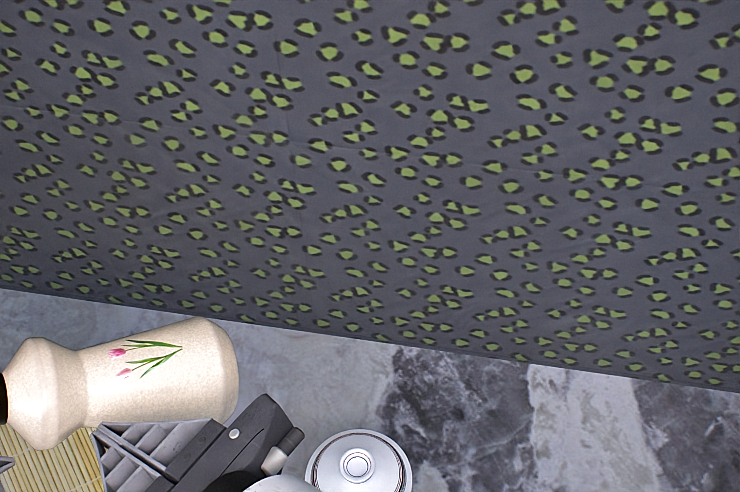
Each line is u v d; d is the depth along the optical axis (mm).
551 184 902
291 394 1132
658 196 892
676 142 837
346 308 1113
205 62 853
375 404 1125
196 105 896
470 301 1064
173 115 911
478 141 874
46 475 1091
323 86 852
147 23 829
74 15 835
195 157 953
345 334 1156
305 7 789
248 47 831
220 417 783
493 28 775
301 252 1044
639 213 913
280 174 952
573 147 861
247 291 1119
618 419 1110
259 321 1164
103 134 948
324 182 951
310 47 820
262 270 1082
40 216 1070
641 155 856
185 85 879
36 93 918
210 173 968
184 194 1000
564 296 1030
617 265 977
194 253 1077
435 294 1065
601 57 780
